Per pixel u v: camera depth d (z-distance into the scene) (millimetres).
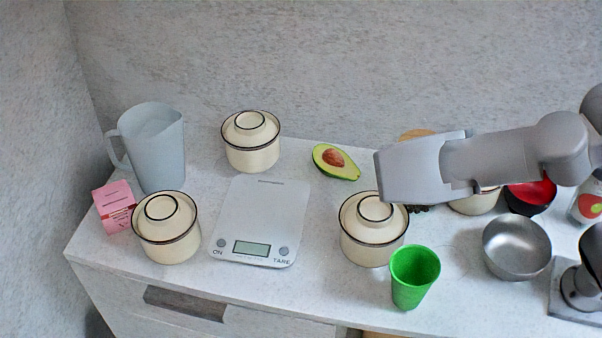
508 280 847
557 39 840
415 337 830
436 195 595
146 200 939
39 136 1076
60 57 1102
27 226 1070
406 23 913
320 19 954
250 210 1002
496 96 965
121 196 982
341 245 913
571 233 942
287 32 993
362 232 863
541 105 947
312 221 1002
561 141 510
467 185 595
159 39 1079
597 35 805
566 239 933
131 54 1127
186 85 1152
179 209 898
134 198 978
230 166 1119
